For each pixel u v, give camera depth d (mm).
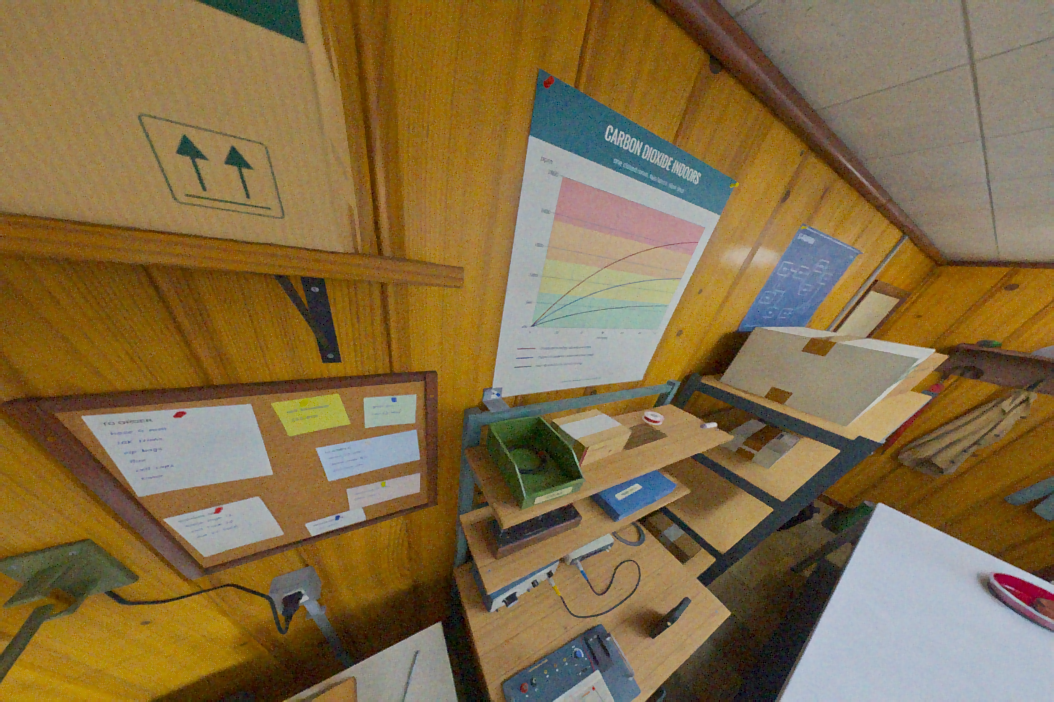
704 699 1042
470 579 738
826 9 332
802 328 920
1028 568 1496
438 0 252
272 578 558
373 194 308
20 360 256
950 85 416
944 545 1099
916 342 1723
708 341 848
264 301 313
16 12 93
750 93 448
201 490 389
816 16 341
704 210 541
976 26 330
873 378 606
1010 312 1459
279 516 473
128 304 268
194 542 424
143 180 123
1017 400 1420
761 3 334
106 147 115
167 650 536
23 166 110
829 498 2140
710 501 1077
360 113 269
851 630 766
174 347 300
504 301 452
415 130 292
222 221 140
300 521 499
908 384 924
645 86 371
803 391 707
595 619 685
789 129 528
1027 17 314
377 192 306
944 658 729
